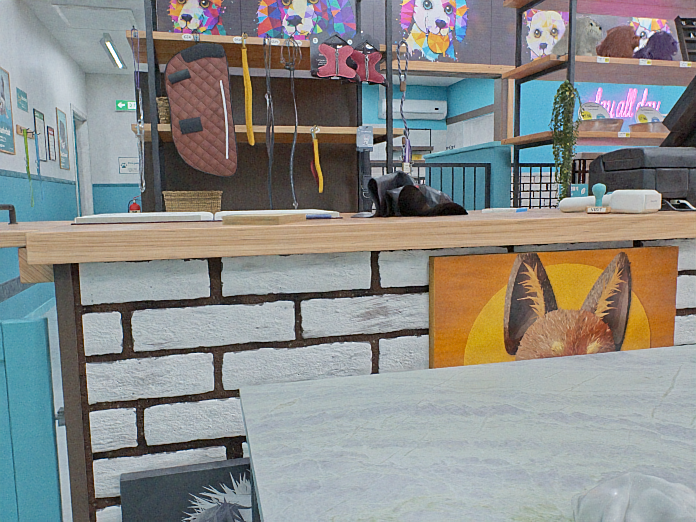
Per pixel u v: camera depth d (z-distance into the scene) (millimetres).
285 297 936
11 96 4417
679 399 725
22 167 4617
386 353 988
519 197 3403
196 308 896
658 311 1100
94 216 1098
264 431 645
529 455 575
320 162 3004
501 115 5669
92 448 878
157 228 853
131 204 7843
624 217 1042
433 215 1201
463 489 511
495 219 983
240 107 2868
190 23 4834
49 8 5079
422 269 987
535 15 5654
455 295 984
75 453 867
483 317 1002
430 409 704
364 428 649
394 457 576
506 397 741
